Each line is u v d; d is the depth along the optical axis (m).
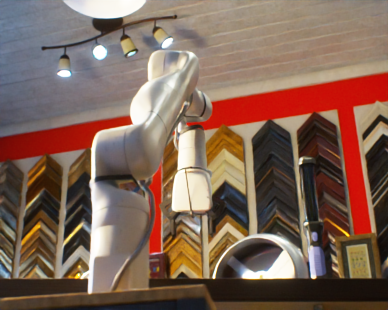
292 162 3.779
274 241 1.986
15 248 4.047
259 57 3.899
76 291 1.326
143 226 1.080
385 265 3.388
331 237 3.528
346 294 1.338
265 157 3.843
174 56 1.506
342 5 3.523
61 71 3.577
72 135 4.326
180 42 3.770
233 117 4.054
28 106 4.311
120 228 1.057
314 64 3.957
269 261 2.107
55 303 0.889
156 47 3.806
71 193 4.089
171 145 4.040
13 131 4.451
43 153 4.325
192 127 1.792
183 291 0.865
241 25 3.652
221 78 4.068
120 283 1.014
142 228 1.076
